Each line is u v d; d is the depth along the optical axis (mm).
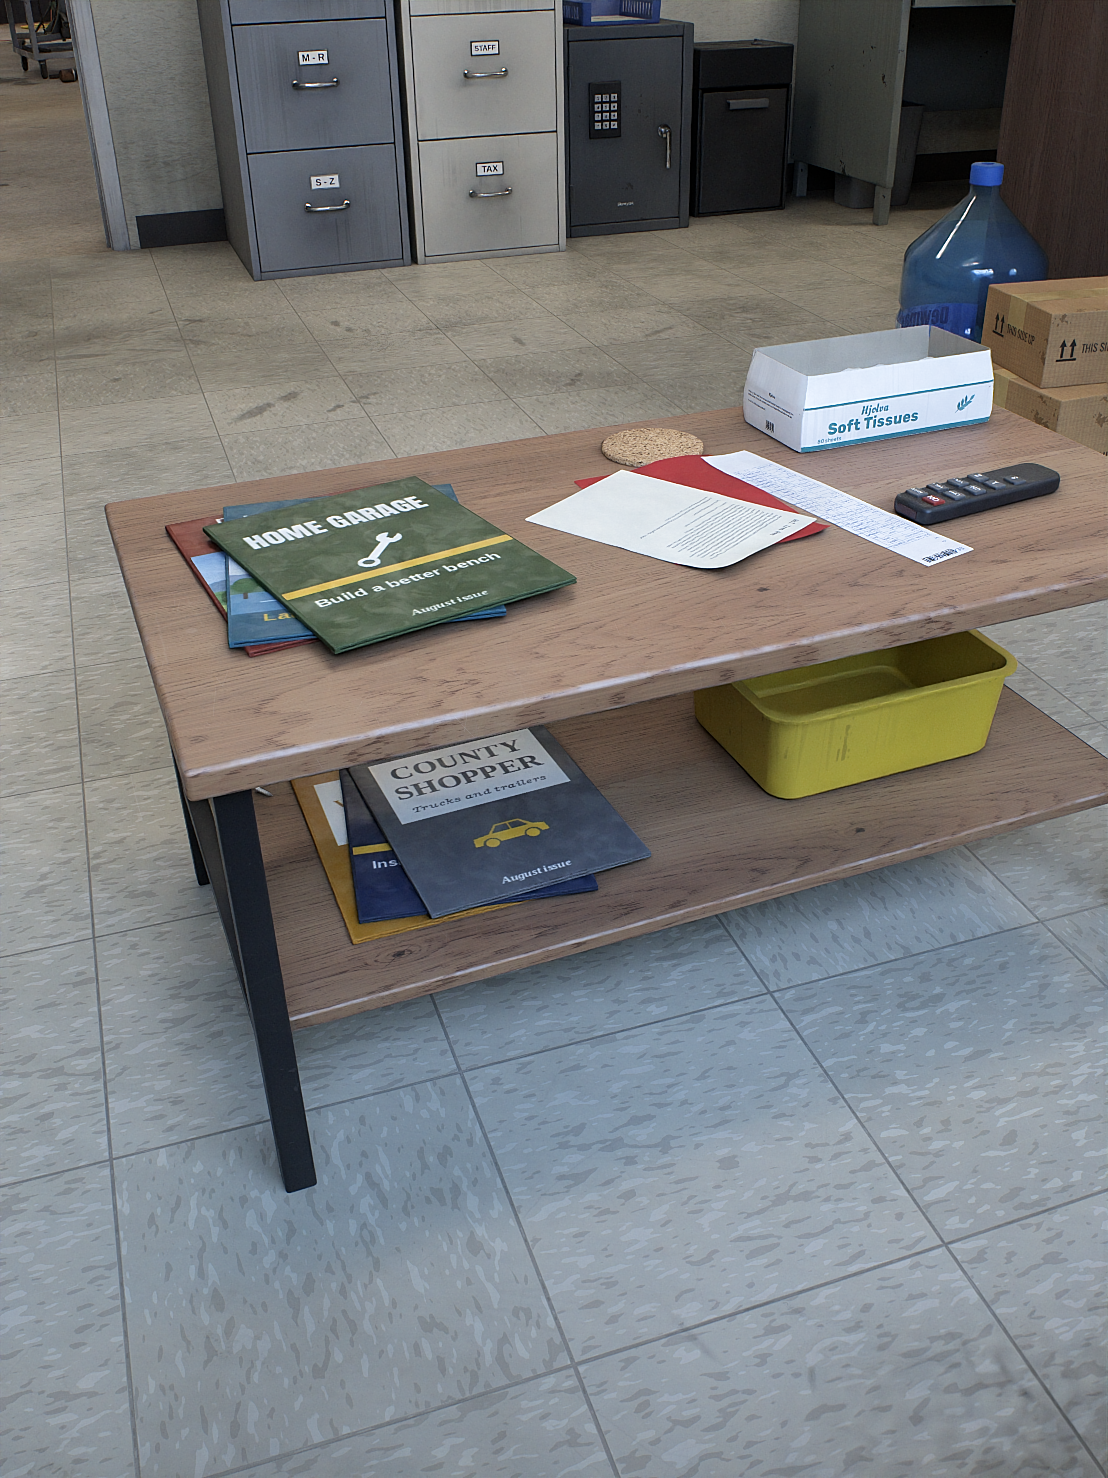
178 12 3968
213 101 4004
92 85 3991
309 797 1299
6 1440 915
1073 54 2462
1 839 1525
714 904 1160
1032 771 1321
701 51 4214
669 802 1289
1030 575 1075
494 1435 915
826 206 4616
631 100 4082
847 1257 1031
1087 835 1490
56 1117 1168
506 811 1255
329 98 3650
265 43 3533
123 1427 923
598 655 974
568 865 1183
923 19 4661
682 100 4131
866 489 1238
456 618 1014
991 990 1282
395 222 3870
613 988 1296
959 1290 1004
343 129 3701
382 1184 1101
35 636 1956
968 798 1284
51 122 7149
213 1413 932
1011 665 1299
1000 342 2235
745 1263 1029
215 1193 1096
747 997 1282
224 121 3820
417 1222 1068
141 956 1349
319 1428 921
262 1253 1045
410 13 3609
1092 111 2445
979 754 1350
